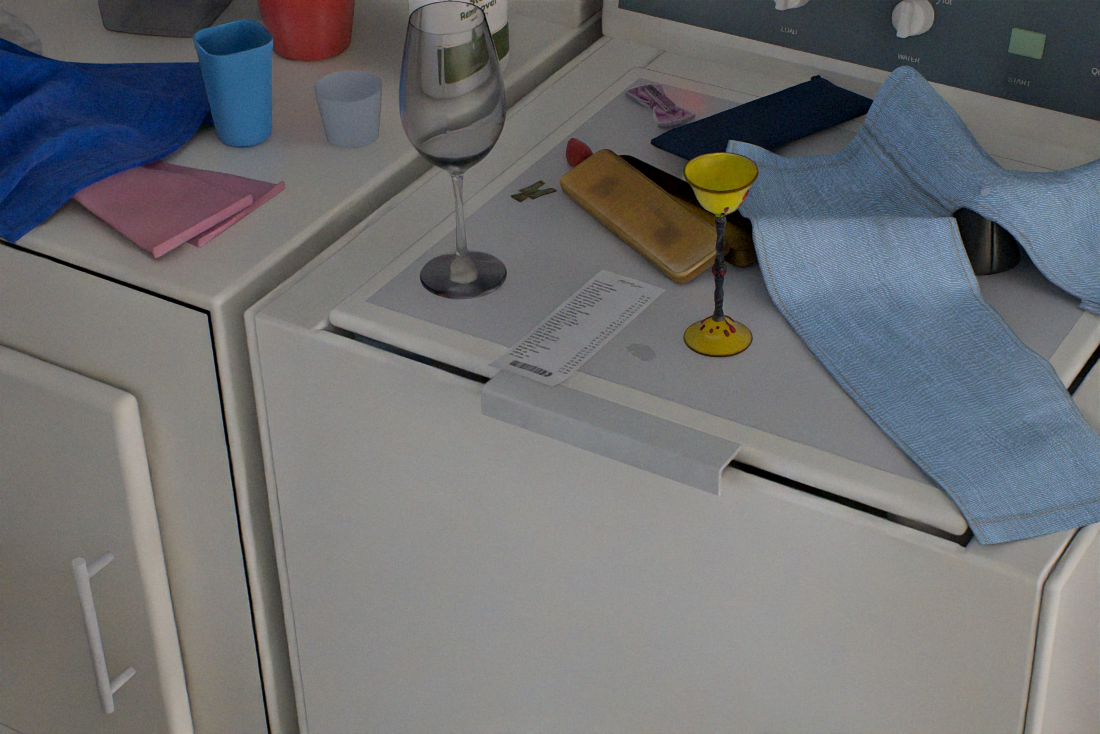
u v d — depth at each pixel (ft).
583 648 5.578
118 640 6.579
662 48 6.797
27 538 6.561
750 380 5.209
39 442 6.258
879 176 5.853
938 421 5.035
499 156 6.262
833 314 5.406
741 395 5.159
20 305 6.143
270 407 5.766
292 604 6.177
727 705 5.390
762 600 5.131
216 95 6.229
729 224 5.806
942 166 5.620
